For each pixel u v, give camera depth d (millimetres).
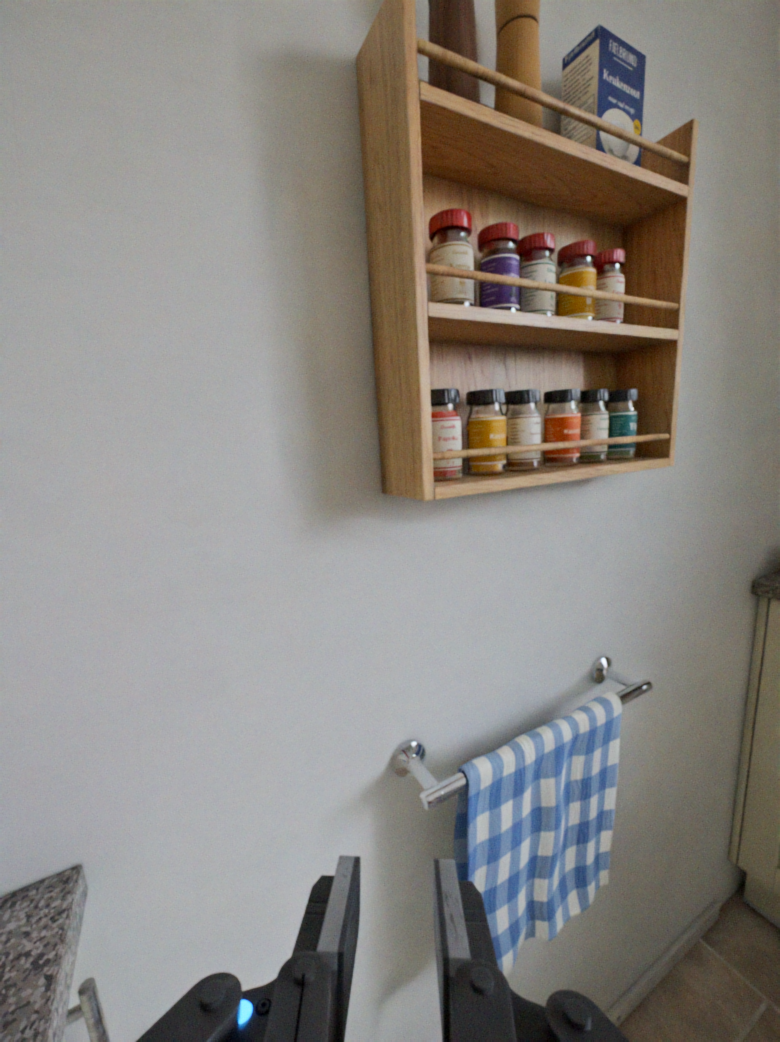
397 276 369
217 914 439
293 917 483
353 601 461
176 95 325
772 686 939
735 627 910
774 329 805
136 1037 417
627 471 517
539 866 557
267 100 354
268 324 380
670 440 552
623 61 450
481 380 493
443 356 464
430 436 376
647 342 531
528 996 736
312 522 426
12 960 298
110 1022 403
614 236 562
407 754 514
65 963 300
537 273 448
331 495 431
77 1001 386
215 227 350
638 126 475
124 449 342
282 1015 85
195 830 415
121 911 393
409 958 583
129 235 324
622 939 871
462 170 420
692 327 681
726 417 769
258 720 429
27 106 288
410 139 329
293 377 397
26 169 292
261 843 451
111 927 391
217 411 370
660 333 508
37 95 289
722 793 1004
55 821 357
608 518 650
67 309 313
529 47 395
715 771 967
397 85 331
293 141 368
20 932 316
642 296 557
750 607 930
